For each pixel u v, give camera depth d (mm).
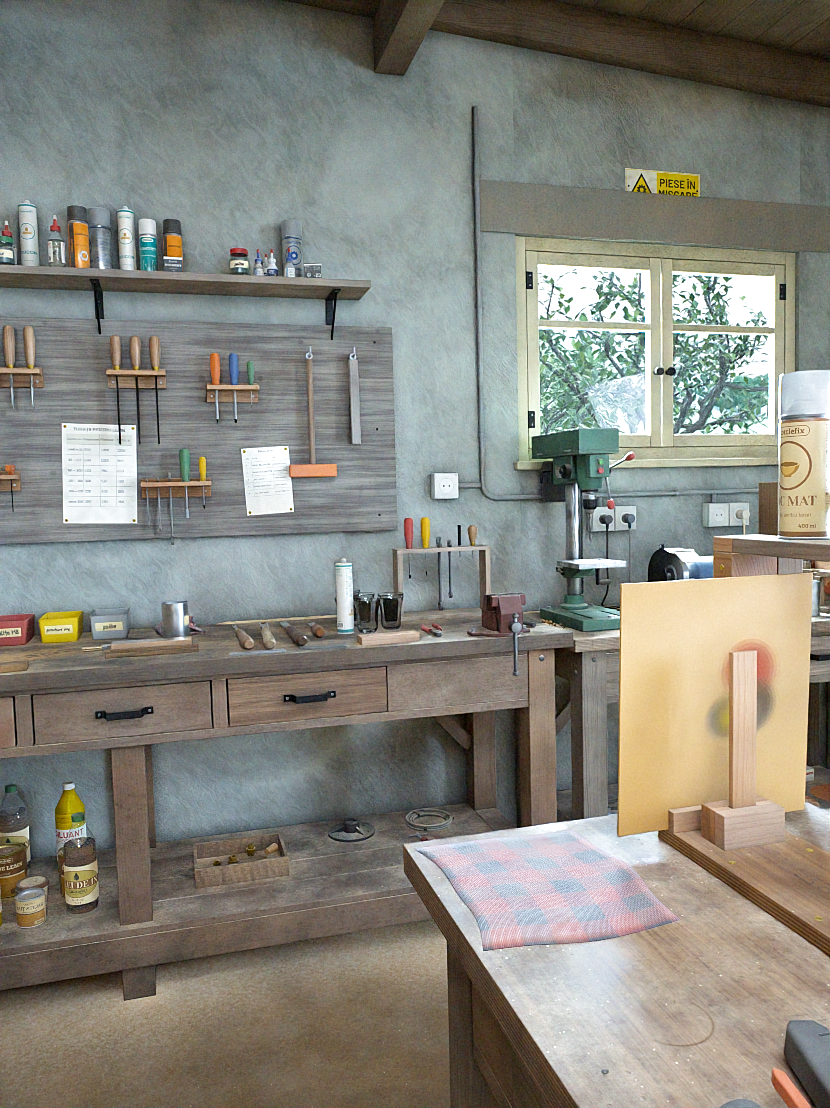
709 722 1030
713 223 3130
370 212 2795
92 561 2630
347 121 2757
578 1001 719
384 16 2613
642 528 3135
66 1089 1878
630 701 998
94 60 2546
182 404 2645
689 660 1014
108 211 2518
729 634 1025
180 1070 1931
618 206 3024
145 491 2614
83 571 2625
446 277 2878
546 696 2437
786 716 1060
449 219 2868
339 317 2789
